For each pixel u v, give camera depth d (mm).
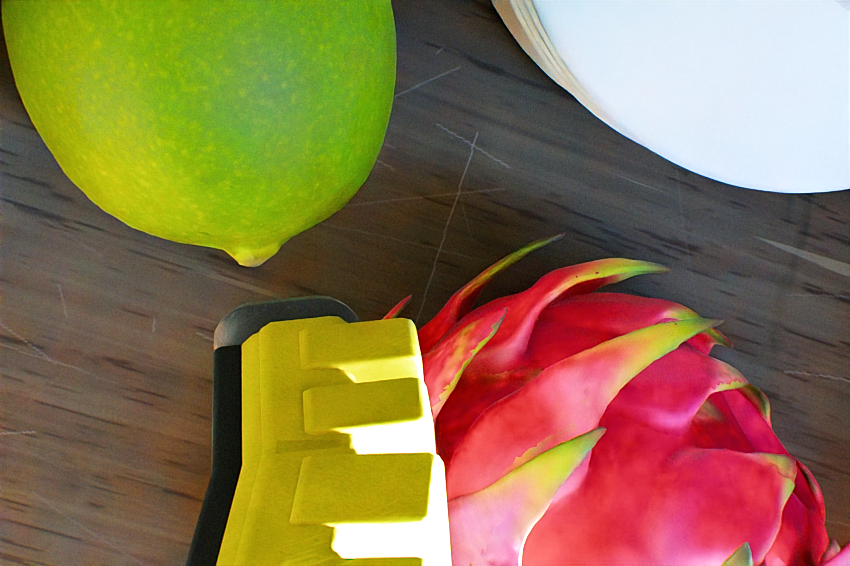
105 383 325
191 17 250
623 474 262
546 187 333
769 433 303
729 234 342
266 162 259
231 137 255
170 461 331
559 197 334
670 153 283
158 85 252
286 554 141
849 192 345
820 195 344
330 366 165
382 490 146
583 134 332
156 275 322
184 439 330
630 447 264
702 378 271
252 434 157
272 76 253
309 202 267
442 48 323
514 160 330
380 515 143
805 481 299
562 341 281
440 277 333
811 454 357
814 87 270
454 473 267
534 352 280
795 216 344
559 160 332
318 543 142
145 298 323
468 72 325
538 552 260
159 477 331
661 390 268
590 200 335
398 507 144
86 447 327
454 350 269
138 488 331
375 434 156
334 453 152
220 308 326
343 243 328
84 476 328
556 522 260
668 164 337
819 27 261
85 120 260
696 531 259
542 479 248
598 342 280
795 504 278
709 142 280
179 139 255
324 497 146
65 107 261
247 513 146
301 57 255
